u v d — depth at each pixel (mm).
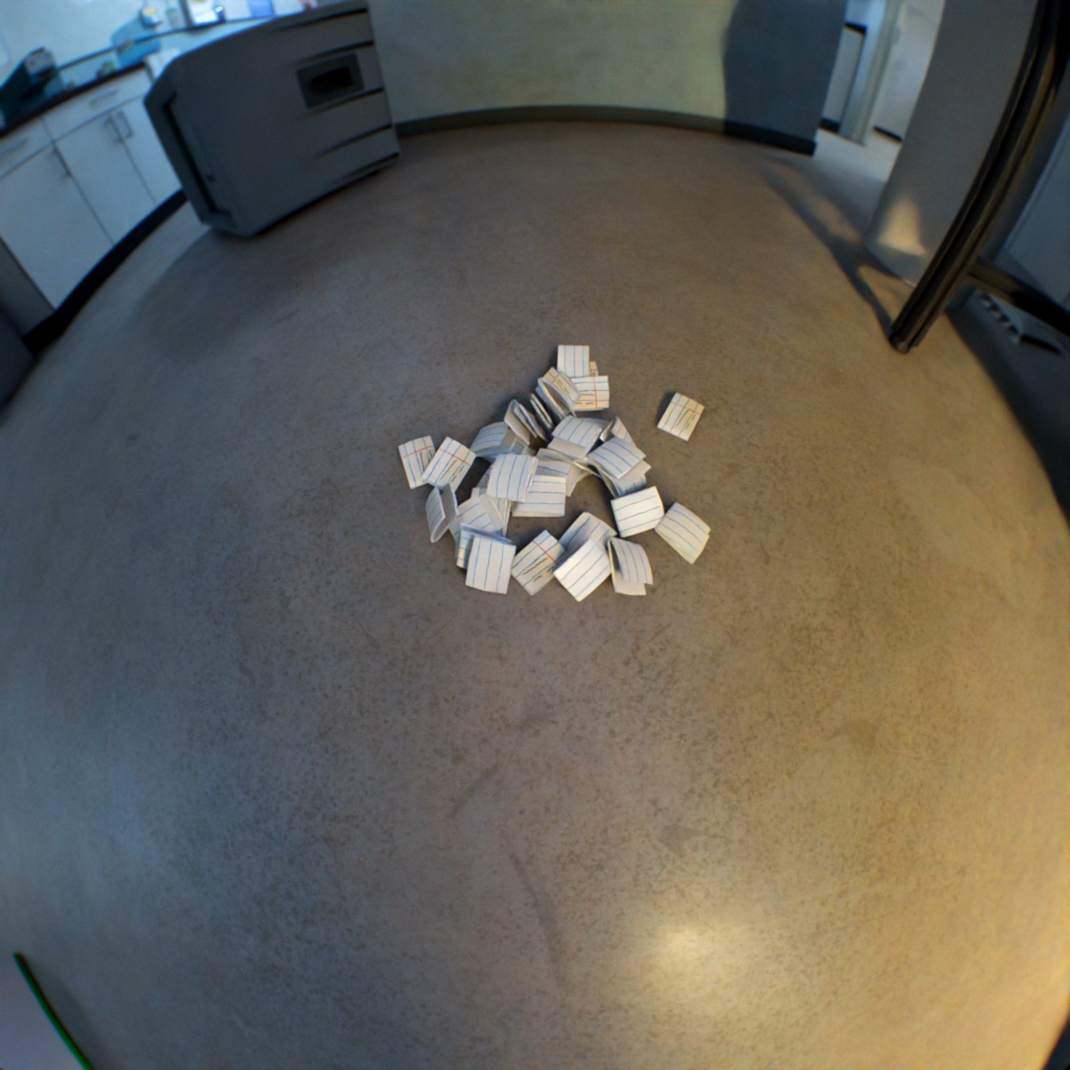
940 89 263
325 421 488
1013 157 157
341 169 815
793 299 577
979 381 508
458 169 895
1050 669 283
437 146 1049
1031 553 357
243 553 414
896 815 260
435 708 341
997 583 347
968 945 155
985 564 360
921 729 293
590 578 368
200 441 496
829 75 764
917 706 304
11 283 572
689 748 316
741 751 311
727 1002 201
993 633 321
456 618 376
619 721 330
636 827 290
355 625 375
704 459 438
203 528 431
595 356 512
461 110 1097
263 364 555
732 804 291
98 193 763
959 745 276
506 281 599
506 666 355
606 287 583
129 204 953
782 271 619
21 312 691
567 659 356
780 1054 154
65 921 177
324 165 771
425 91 1005
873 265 667
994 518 386
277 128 603
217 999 186
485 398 487
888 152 1711
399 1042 192
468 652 362
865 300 593
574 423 408
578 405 460
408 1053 185
